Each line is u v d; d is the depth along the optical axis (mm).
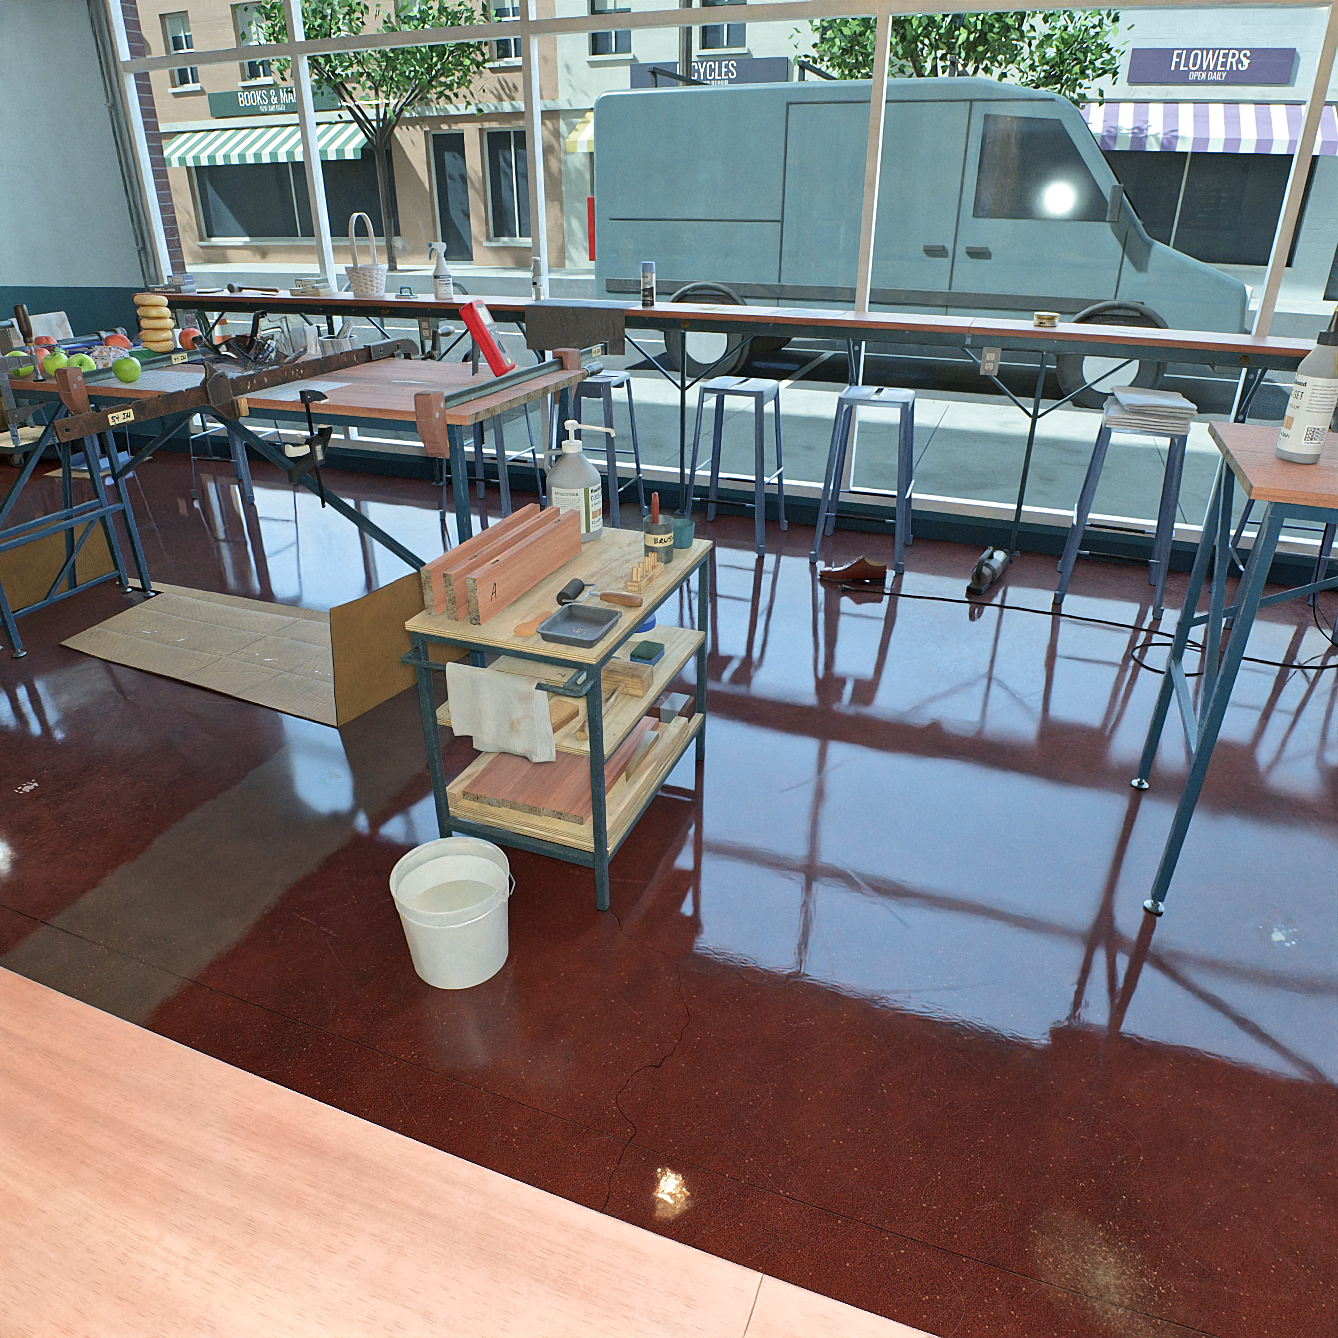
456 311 4704
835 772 2782
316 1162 497
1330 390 1833
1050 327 3837
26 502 5249
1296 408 1878
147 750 2882
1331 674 3343
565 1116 1739
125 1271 441
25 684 3270
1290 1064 1823
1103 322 7222
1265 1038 1883
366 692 3067
